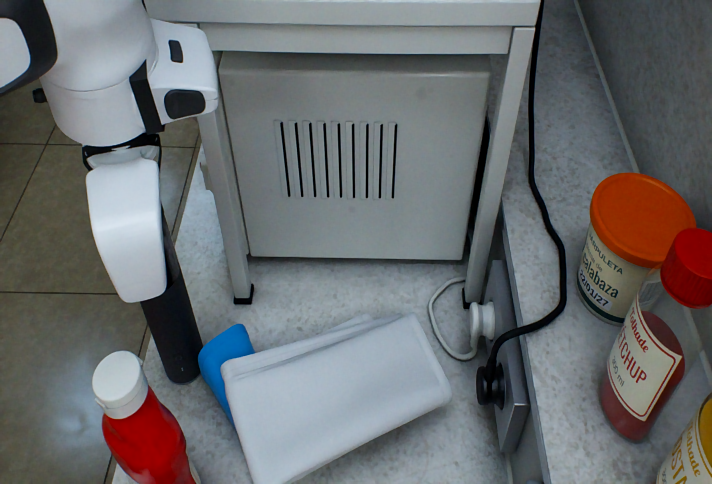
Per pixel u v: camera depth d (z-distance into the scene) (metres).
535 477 0.561
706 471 0.397
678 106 0.626
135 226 0.459
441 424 0.688
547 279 0.627
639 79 0.718
